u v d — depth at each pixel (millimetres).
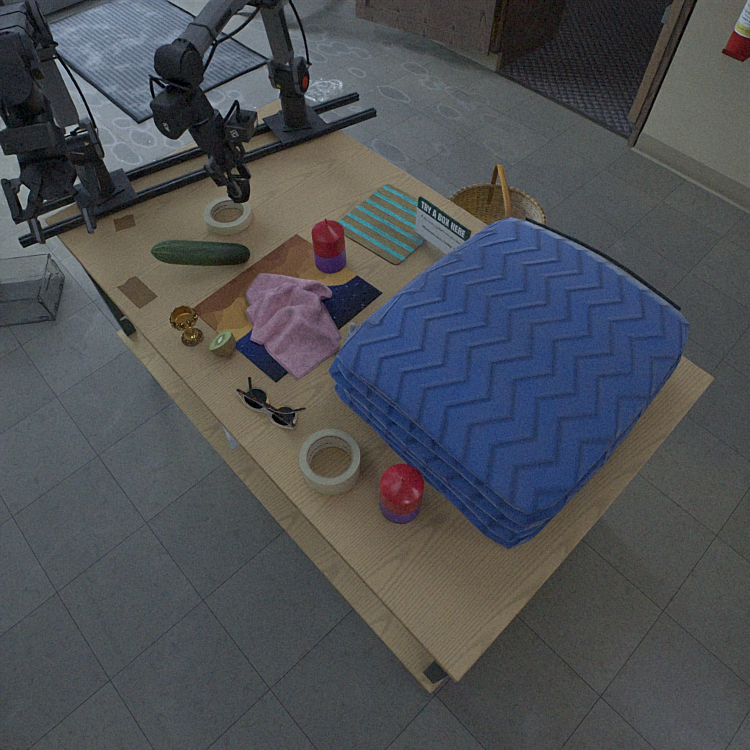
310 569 1566
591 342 902
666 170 2523
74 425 1818
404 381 859
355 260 1226
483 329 912
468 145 2619
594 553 1583
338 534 898
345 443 943
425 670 1135
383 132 2677
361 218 1294
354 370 879
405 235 1262
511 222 1076
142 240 1267
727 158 2306
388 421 895
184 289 1184
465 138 2649
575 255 1013
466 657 798
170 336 1116
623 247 2249
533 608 1504
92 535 1618
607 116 2756
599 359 885
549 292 956
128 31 3270
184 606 1511
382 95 2855
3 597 1520
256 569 1566
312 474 903
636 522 1631
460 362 876
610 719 1356
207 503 1672
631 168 2528
